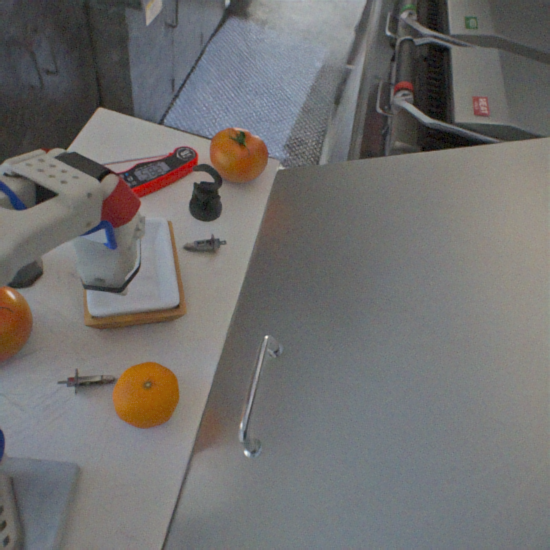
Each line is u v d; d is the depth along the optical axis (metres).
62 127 1.427
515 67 0.721
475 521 0.312
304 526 0.343
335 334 0.441
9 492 0.335
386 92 0.988
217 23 2.529
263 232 0.567
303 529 0.342
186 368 0.448
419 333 0.414
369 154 0.855
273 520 0.353
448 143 0.677
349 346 0.428
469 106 0.653
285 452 0.384
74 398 0.412
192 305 0.489
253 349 0.460
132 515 0.370
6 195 0.248
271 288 0.505
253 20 2.823
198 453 0.408
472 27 0.794
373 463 0.356
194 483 0.391
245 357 0.457
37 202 0.271
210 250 0.534
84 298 0.427
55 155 0.286
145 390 0.378
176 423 0.417
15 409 0.397
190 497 0.385
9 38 1.070
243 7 2.890
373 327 0.433
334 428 0.383
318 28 2.928
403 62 0.696
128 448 0.397
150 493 0.381
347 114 1.527
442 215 0.494
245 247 0.547
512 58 0.737
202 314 0.485
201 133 2.140
